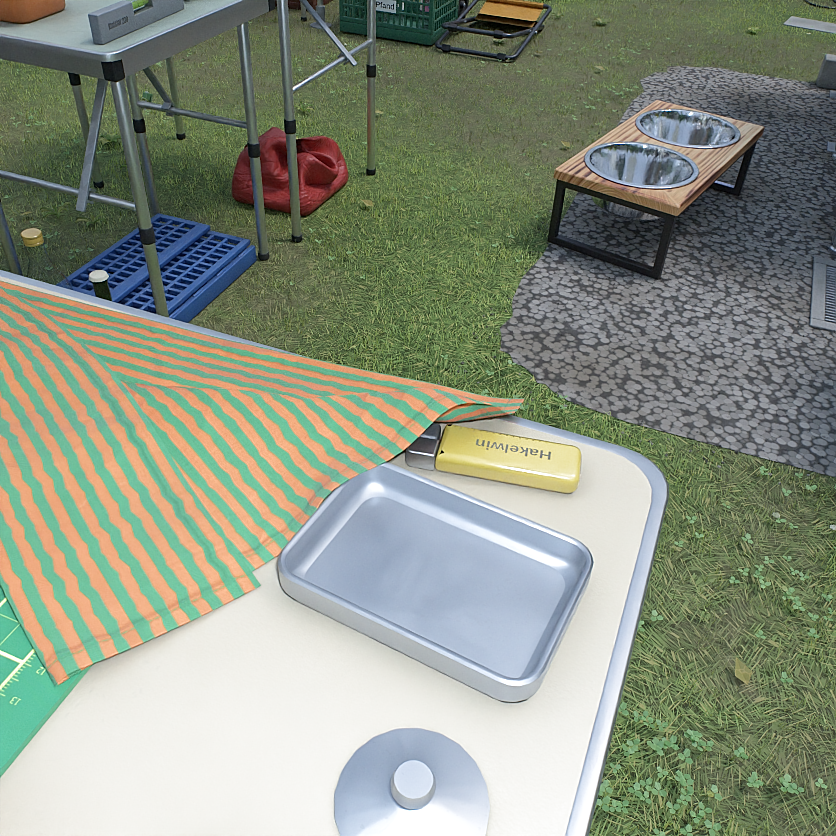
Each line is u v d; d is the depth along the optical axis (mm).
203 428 371
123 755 269
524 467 364
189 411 377
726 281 1894
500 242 1985
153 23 1317
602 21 3529
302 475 363
